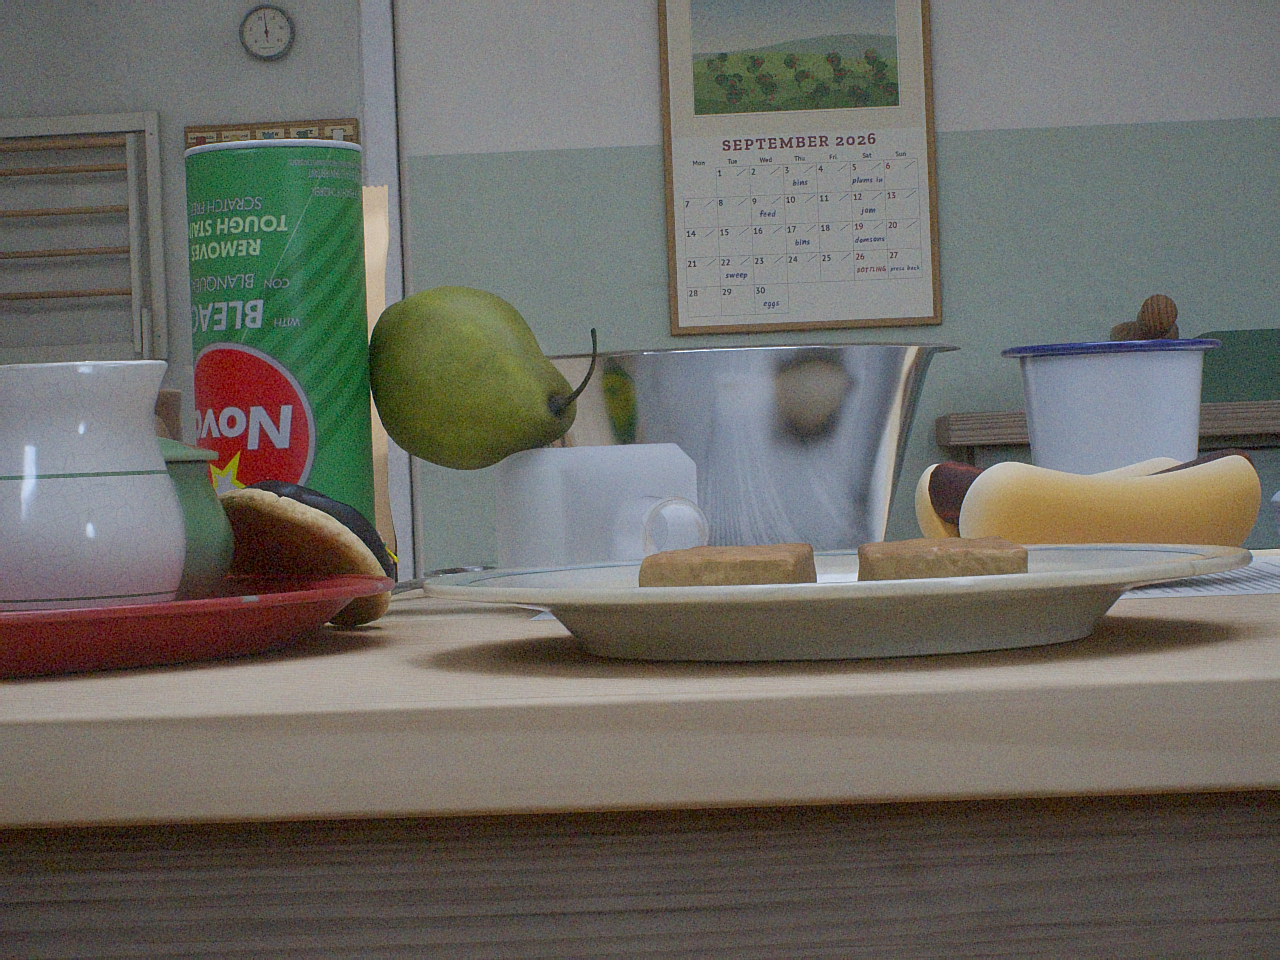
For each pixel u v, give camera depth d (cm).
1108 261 285.3
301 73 648.7
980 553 82.2
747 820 73.1
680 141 287.5
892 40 286.0
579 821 73.4
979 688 70.8
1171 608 97.2
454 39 289.5
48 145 647.3
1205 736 70.3
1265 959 72.3
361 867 73.8
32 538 86.4
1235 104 284.3
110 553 86.9
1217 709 70.3
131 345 650.2
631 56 288.3
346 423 110.5
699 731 71.2
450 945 73.7
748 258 287.3
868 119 286.2
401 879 73.7
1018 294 285.9
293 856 73.9
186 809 72.0
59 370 87.1
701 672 77.5
